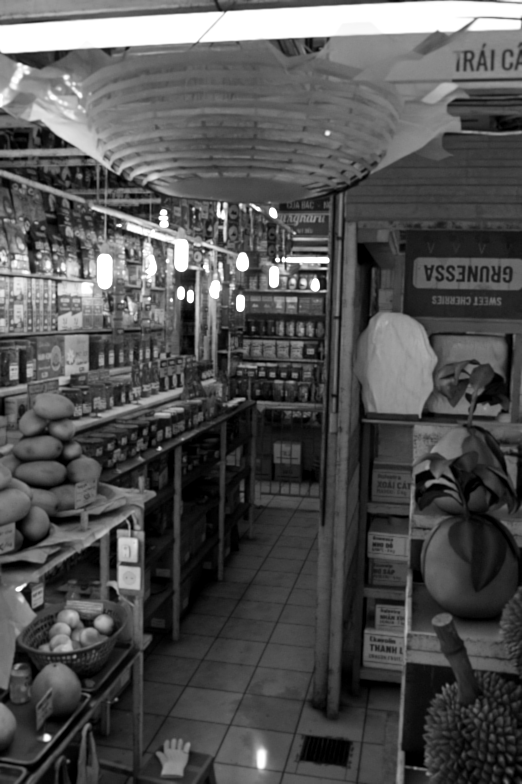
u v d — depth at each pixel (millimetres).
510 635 943
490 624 1168
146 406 4380
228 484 5611
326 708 3583
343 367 3336
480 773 842
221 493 5228
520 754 836
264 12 1540
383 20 1563
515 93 2466
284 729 3403
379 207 3072
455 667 892
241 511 6006
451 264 3449
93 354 4457
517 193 2961
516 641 944
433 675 1071
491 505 1172
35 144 4318
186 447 4814
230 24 1561
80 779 2251
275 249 5364
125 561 2755
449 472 1379
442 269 3460
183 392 4985
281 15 1532
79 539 2224
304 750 3238
